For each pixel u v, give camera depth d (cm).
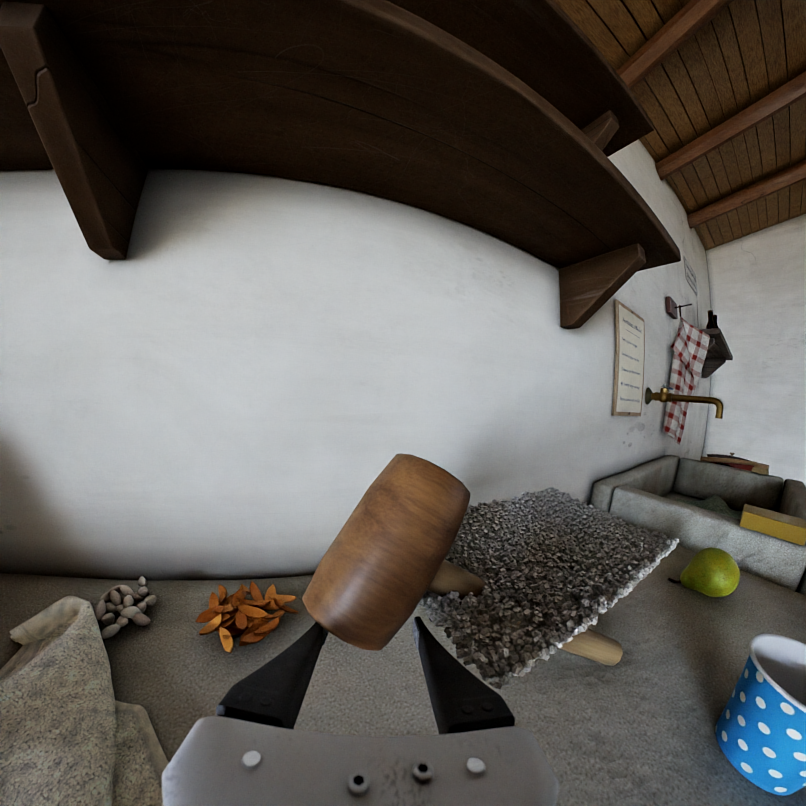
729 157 59.7
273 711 6.0
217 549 29.3
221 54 10.2
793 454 84.2
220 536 29.4
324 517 34.7
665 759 7.9
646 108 56.4
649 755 8.5
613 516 26.9
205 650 17.5
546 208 29.6
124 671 12.6
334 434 34.1
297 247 29.3
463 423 41.5
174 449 26.5
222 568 29.7
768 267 89.2
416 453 38.9
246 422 29.8
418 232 35.2
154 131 15.1
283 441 31.7
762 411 102.2
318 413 33.1
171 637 17.6
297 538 33.5
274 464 31.6
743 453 112.8
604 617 22.9
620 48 40.2
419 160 24.3
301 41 10.4
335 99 16.0
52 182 14.9
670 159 70.7
